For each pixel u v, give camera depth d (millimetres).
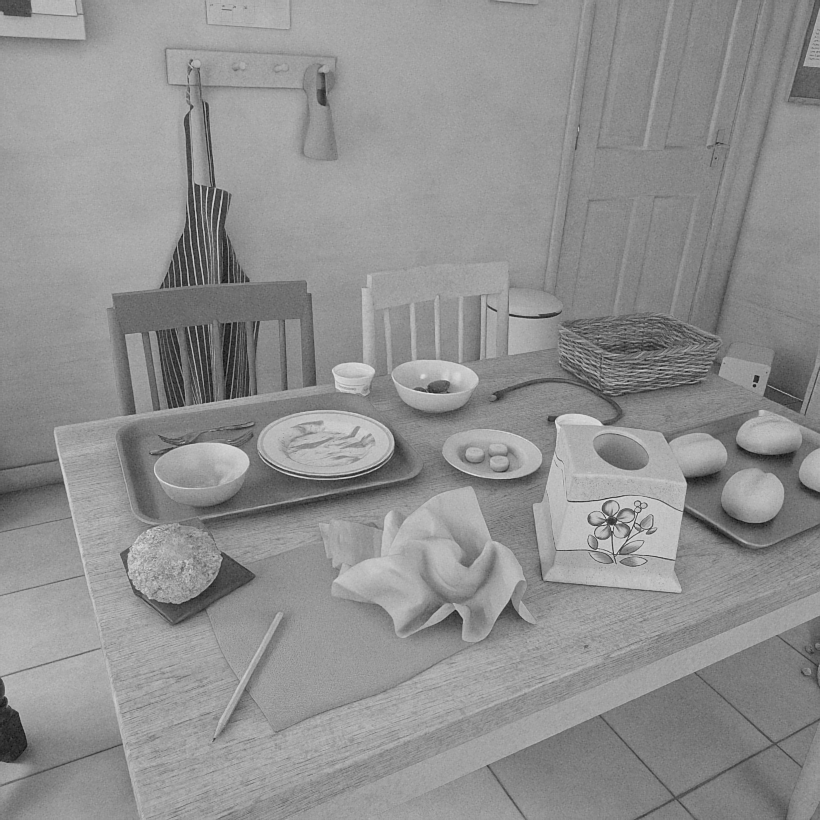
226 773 623
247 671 714
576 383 1402
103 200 2126
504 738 812
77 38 1857
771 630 1018
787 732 1648
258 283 1483
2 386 2205
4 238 2048
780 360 3386
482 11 2428
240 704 688
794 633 1940
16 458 2311
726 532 960
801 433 1254
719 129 3136
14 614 1849
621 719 1656
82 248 2152
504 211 2791
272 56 2164
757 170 3330
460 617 807
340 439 1129
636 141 2964
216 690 701
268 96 2222
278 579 848
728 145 3111
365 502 1005
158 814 587
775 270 3333
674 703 1705
